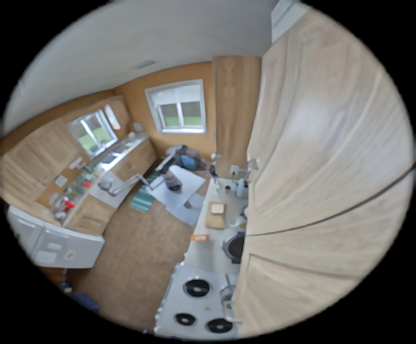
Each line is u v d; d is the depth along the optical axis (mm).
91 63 276
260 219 281
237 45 466
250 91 485
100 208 1247
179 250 1162
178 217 1617
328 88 68
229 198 994
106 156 1779
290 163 194
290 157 197
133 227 1416
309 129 132
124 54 370
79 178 1209
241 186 890
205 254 585
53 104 451
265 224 235
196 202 1850
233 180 1171
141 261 940
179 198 1051
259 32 233
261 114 456
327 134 92
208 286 356
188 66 1072
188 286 358
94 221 1075
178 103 1721
